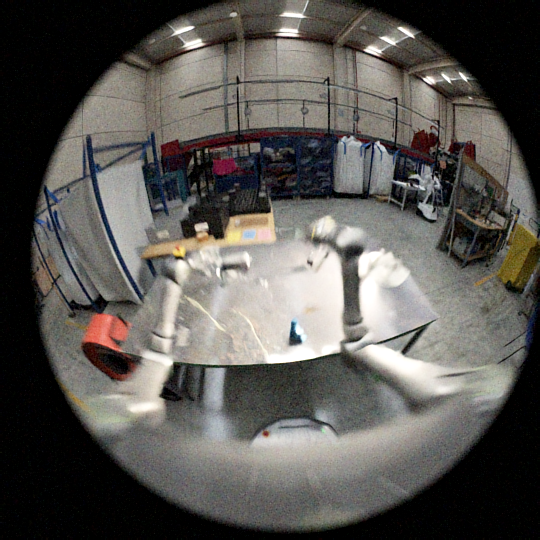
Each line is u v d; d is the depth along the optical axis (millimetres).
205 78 5942
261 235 1388
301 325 665
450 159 5099
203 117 7472
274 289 834
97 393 641
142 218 1615
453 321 1355
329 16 2704
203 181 9705
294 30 4309
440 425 59
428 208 3784
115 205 1079
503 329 942
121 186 1116
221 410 930
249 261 1026
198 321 669
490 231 1775
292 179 4514
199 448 69
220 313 711
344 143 4183
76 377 602
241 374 1189
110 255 1170
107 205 972
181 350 547
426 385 179
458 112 6040
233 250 1132
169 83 5405
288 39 4958
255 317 699
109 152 4075
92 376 747
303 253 1083
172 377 997
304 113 6991
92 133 2564
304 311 708
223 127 8109
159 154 8041
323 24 3504
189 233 1397
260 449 112
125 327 719
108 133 3555
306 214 3904
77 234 862
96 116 2331
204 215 1610
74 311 1317
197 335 612
